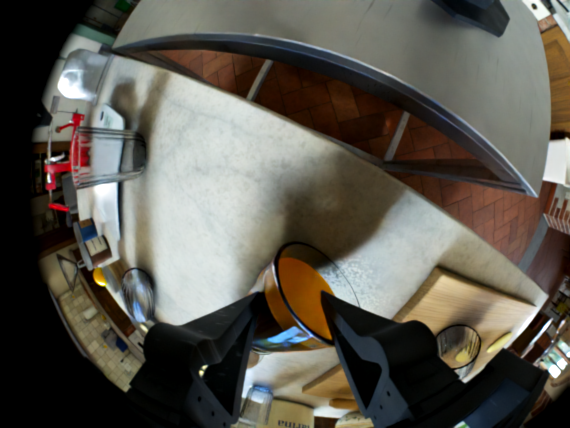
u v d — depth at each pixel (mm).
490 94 116
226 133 135
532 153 124
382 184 142
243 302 73
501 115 119
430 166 432
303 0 103
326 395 191
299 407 220
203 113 131
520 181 140
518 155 125
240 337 60
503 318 163
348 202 145
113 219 133
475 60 110
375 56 114
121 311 539
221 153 138
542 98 110
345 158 139
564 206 790
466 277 161
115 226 135
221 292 164
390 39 111
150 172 140
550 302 1536
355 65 122
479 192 1057
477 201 1068
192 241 153
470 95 118
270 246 152
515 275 166
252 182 142
